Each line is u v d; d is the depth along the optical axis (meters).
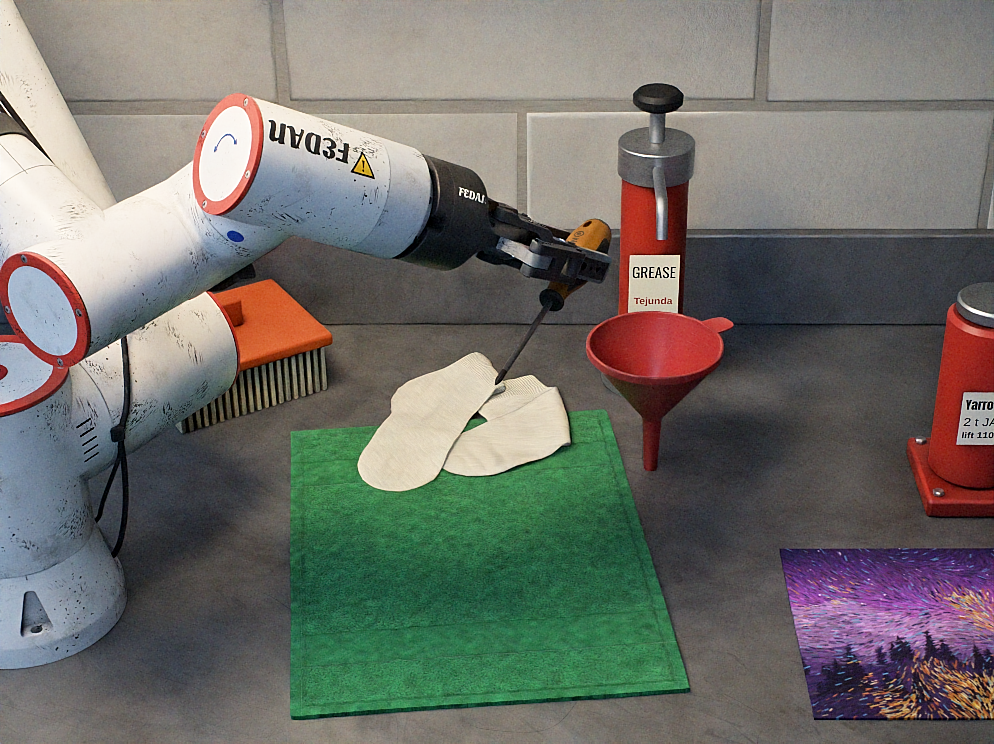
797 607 1.341
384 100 1.647
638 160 1.505
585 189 1.685
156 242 1.125
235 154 1.092
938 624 1.320
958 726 1.226
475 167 1.678
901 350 1.686
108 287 1.091
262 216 1.103
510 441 1.541
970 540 1.416
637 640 1.306
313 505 1.466
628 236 1.553
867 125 1.644
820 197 1.683
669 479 1.499
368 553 1.406
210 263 1.162
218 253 1.155
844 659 1.287
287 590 1.372
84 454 1.276
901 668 1.277
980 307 1.380
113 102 1.656
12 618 1.280
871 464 1.515
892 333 1.715
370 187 1.127
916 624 1.321
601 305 1.727
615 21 1.599
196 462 1.533
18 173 1.112
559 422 1.550
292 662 1.290
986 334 1.374
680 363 1.490
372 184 1.128
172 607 1.356
